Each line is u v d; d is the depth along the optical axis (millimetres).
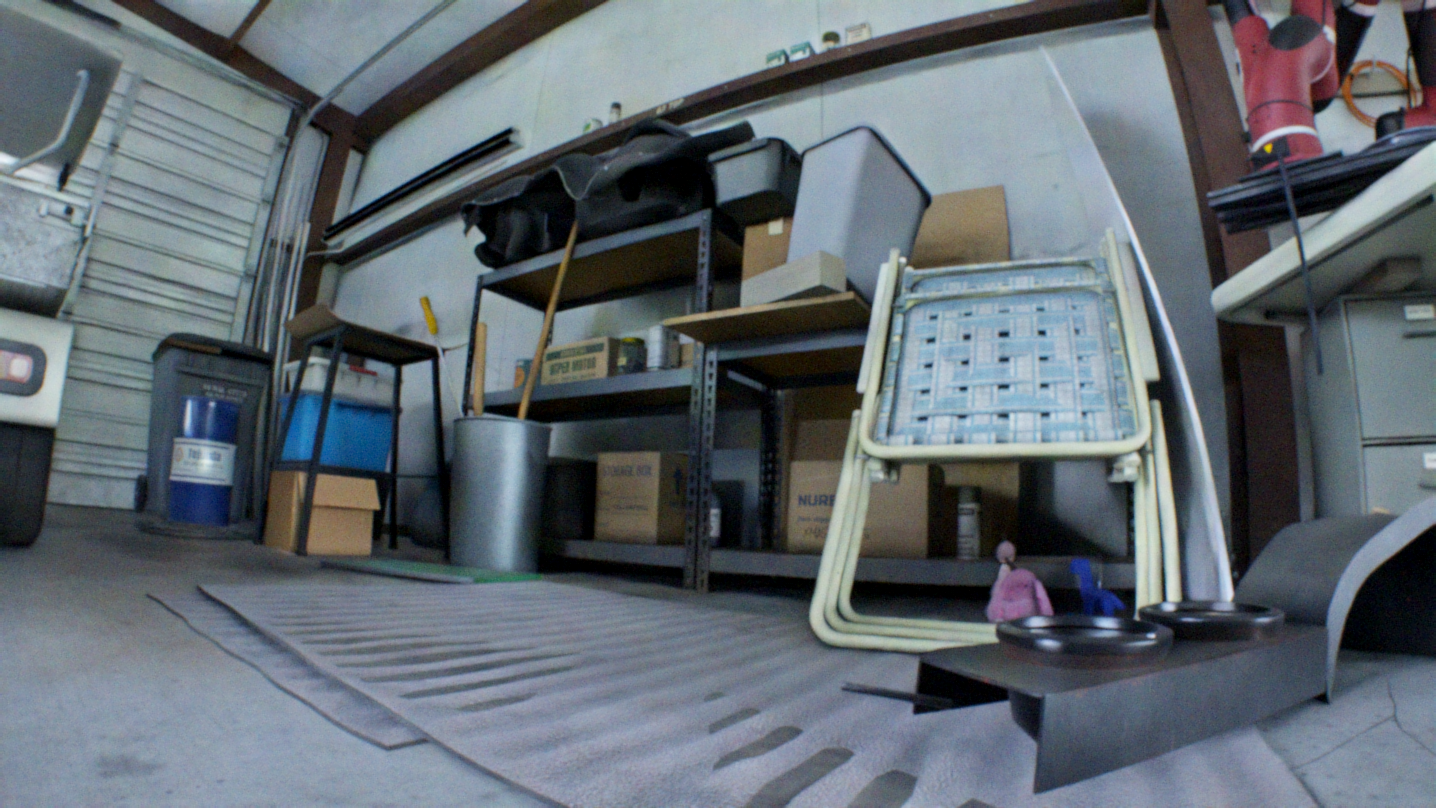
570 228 2484
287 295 4359
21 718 328
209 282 3866
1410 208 788
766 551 2006
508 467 1988
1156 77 1998
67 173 1991
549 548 2236
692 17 3249
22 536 1093
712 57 3118
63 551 1183
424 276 4191
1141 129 2014
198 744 376
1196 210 1891
